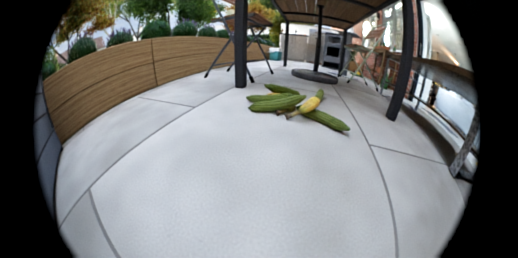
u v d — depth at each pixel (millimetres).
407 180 161
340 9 704
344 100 611
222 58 1568
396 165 209
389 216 115
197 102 508
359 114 466
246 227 142
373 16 1951
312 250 109
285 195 186
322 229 133
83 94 281
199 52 1171
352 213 144
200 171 220
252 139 308
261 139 309
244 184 204
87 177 125
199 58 1201
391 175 188
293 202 175
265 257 107
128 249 68
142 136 296
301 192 190
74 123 239
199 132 326
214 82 816
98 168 162
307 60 3806
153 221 123
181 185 189
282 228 141
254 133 330
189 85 777
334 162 243
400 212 110
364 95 794
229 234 132
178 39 876
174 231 121
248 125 361
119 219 100
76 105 242
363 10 541
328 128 359
